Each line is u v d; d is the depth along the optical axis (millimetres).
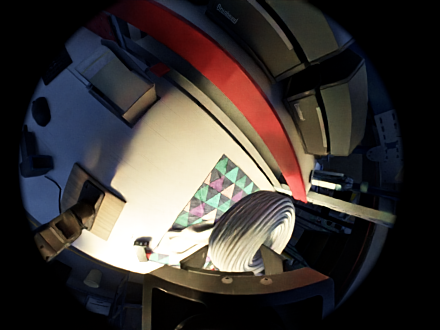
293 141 195
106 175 200
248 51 107
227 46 98
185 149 291
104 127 181
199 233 315
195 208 327
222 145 340
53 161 105
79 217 118
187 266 53
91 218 160
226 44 97
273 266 53
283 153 218
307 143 197
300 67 82
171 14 50
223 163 349
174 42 99
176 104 260
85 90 127
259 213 98
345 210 171
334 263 398
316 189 1337
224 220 116
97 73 86
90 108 149
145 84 154
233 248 82
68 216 82
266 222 94
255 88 126
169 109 254
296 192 333
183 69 233
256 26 62
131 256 237
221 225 113
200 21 71
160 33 84
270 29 58
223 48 92
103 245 189
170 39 94
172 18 56
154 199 268
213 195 349
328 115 107
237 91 152
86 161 166
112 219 203
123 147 215
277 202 104
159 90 231
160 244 282
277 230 132
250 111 179
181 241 303
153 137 249
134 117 198
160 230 283
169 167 278
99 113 167
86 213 139
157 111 241
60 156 119
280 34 57
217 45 88
